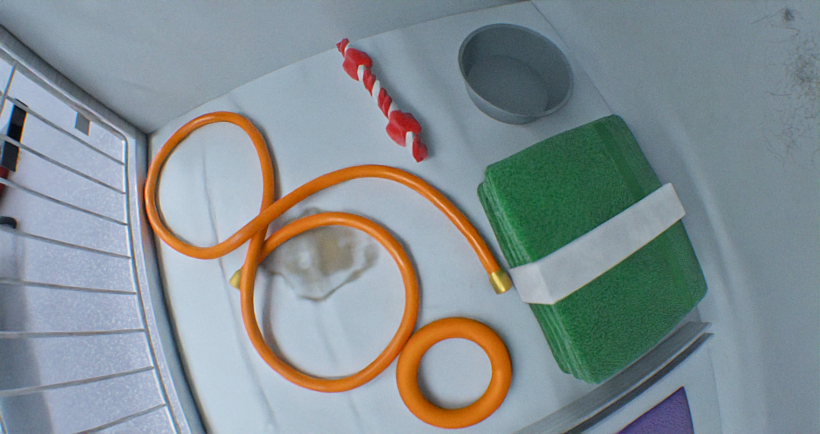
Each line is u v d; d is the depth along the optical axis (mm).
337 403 333
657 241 290
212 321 357
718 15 189
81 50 235
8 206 563
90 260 518
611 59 372
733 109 220
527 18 464
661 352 314
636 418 313
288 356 347
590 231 293
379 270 371
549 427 295
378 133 413
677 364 288
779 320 202
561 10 419
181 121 430
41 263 517
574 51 439
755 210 226
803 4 94
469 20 461
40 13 159
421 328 341
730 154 243
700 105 262
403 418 328
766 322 222
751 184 224
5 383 422
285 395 336
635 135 388
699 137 280
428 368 342
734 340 277
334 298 364
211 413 327
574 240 292
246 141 416
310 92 432
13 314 479
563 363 318
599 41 378
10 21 135
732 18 175
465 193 391
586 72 435
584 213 299
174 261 376
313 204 391
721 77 220
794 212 174
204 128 424
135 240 528
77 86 270
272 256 377
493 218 357
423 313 358
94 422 427
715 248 297
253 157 409
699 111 267
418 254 374
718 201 278
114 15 228
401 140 389
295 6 349
